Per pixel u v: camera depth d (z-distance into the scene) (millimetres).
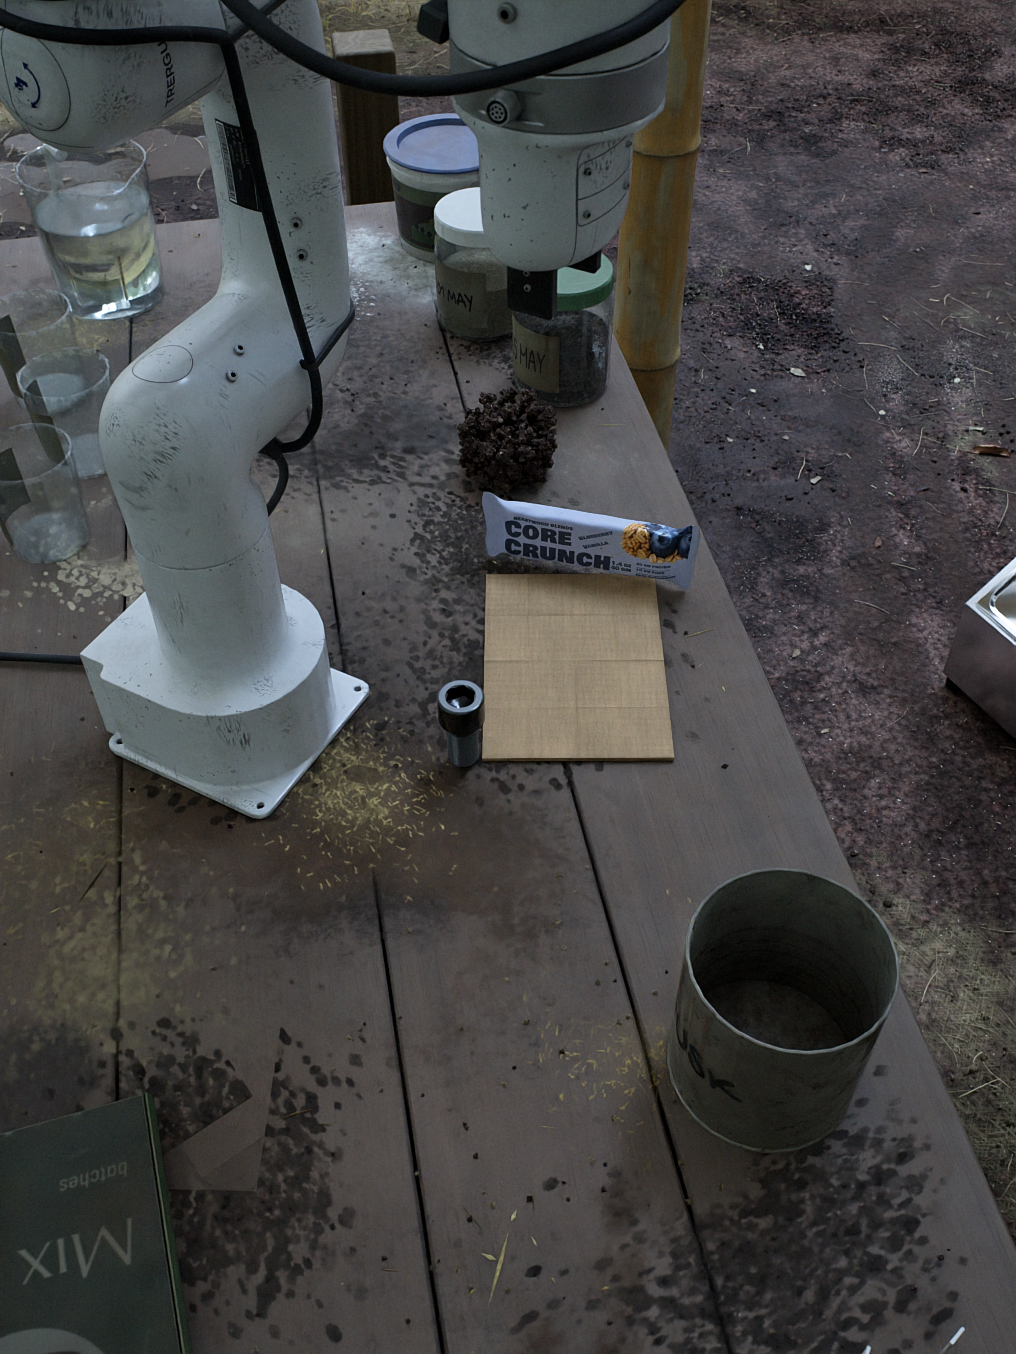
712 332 2662
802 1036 720
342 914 781
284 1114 694
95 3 520
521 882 796
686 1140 684
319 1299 630
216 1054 718
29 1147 666
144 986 748
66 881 798
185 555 722
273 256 656
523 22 416
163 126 3347
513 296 512
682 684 907
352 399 1137
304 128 661
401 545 1008
